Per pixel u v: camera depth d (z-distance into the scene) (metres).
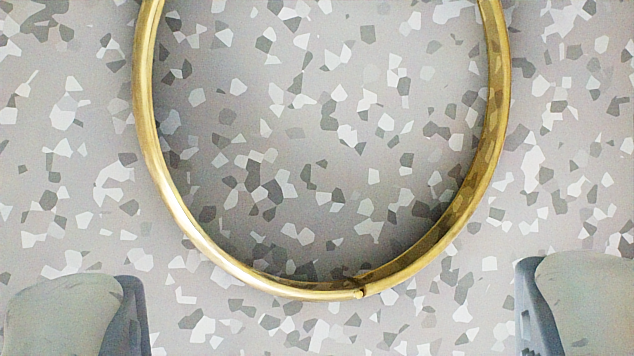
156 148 0.230
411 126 0.249
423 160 0.250
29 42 0.228
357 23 0.243
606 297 0.158
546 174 0.257
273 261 0.245
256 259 0.244
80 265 0.235
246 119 0.240
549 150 0.257
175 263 0.240
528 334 0.163
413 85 0.247
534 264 0.167
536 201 0.258
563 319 0.156
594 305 0.157
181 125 0.237
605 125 0.259
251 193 0.242
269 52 0.239
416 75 0.247
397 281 0.246
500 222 0.256
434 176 0.251
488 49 0.249
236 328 0.245
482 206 0.255
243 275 0.238
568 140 0.258
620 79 0.259
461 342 0.258
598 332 0.152
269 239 0.244
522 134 0.255
